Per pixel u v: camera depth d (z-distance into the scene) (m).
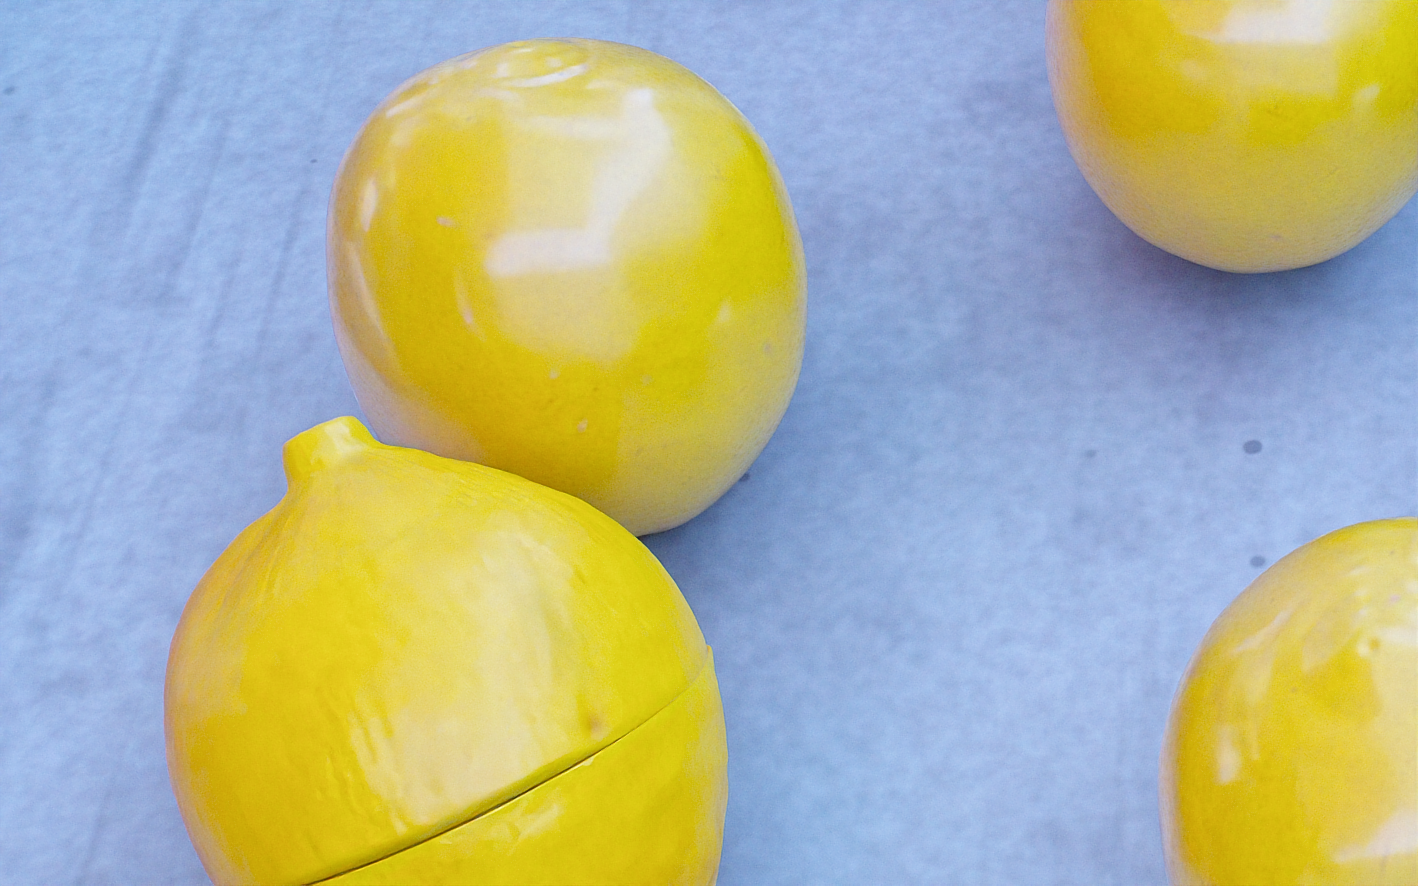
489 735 0.333
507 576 0.341
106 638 0.420
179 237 0.477
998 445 0.437
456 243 0.381
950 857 0.386
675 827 0.350
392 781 0.331
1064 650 0.409
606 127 0.387
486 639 0.336
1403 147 0.424
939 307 0.458
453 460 0.359
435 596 0.337
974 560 0.422
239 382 0.454
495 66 0.393
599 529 0.356
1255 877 0.314
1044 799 0.392
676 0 0.514
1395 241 0.464
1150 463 0.433
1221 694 0.322
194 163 0.489
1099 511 0.427
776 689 0.407
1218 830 0.317
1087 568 0.420
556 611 0.342
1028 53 0.500
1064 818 0.390
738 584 0.421
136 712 0.410
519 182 0.381
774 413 0.411
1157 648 0.409
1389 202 0.433
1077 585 0.418
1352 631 0.317
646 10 0.512
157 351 0.459
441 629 0.335
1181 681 0.333
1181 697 0.330
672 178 0.389
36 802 0.400
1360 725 0.312
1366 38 0.410
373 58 0.506
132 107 0.500
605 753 0.341
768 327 0.402
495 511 0.349
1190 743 0.324
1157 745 0.397
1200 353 0.448
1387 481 0.428
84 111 0.499
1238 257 0.433
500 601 0.339
